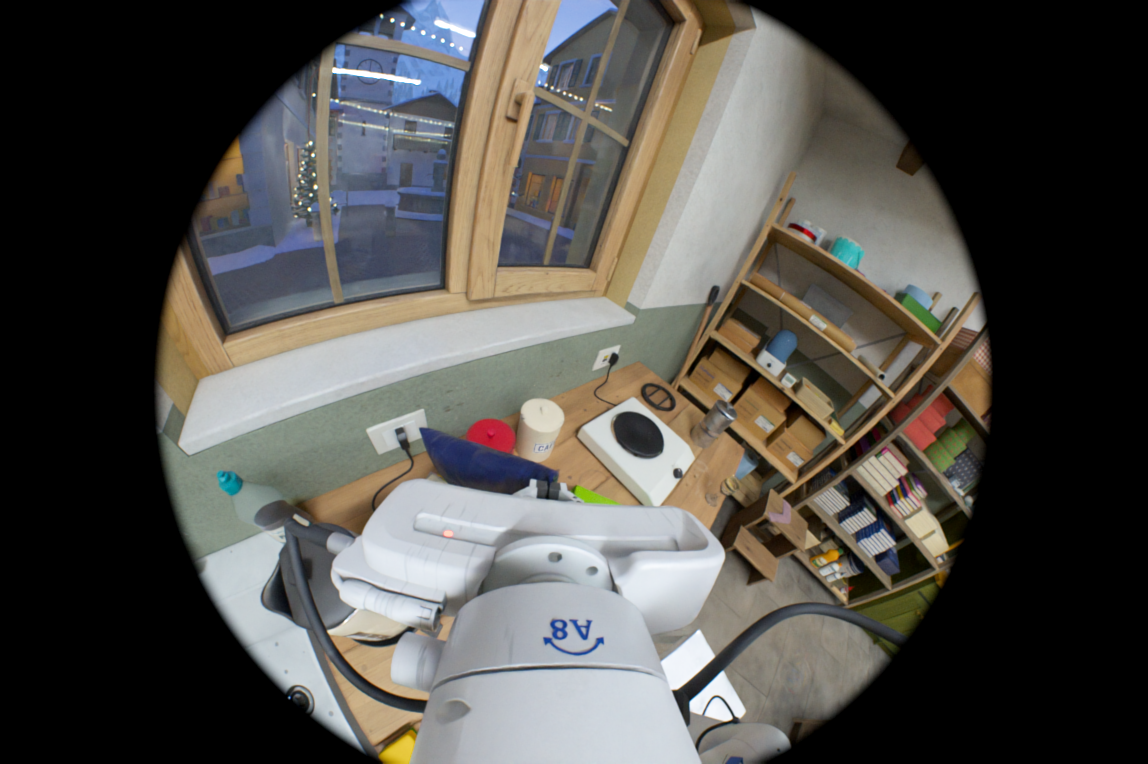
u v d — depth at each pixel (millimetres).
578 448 663
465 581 82
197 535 152
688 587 93
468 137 295
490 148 316
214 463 168
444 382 448
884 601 801
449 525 112
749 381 1700
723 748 139
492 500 141
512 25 180
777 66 334
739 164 601
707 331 1521
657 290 802
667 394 982
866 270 967
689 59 353
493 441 454
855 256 785
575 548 94
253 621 200
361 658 202
